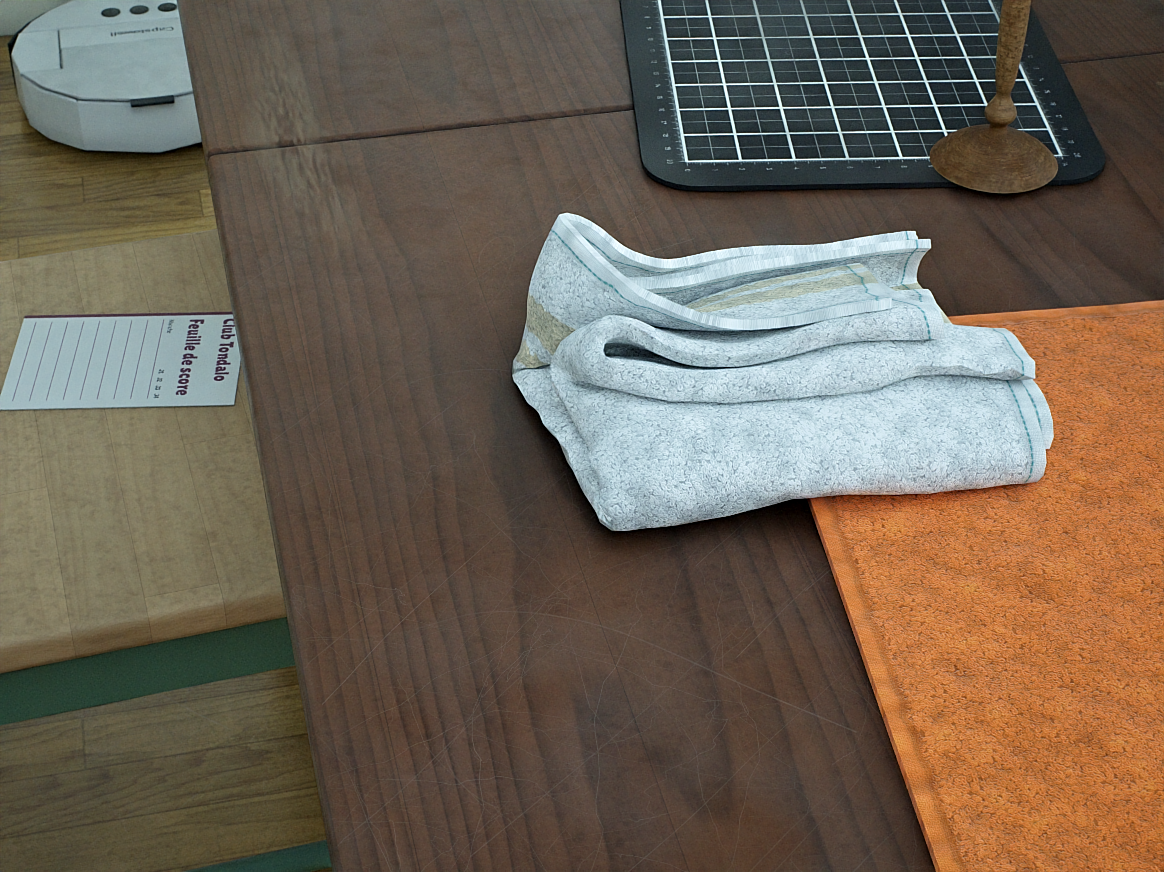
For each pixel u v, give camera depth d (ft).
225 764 5.473
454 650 2.314
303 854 4.343
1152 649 2.305
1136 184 3.148
